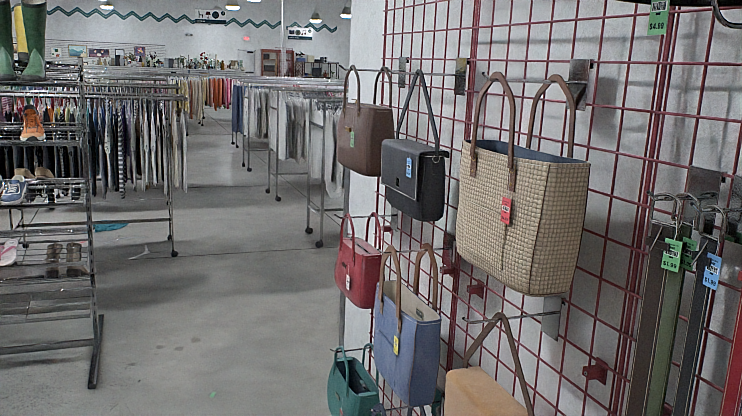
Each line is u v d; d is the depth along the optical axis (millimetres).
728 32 910
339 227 6656
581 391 1190
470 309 1664
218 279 4929
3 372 3368
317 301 4568
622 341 1088
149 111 6802
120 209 7001
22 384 3256
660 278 911
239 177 9209
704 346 930
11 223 4923
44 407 3055
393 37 2014
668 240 889
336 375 2149
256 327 4078
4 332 3842
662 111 982
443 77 1691
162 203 7375
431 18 1819
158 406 3109
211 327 4047
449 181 1682
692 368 863
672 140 1013
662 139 1032
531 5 1305
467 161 1230
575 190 1027
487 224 1148
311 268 5293
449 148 1661
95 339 3619
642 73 1068
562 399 1307
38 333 3850
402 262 2090
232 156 11154
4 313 4117
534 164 1029
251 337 3928
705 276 832
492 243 1134
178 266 5192
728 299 926
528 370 1420
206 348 3752
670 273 940
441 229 1723
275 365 3581
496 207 1131
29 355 3568
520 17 1399
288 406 3162
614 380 1115
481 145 1296
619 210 1131
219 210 7161
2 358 3519
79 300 4389
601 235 1123
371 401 2003
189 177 9036
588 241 1213
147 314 4204
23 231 3693
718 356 946
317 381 3423
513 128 1059
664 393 958
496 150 1300
